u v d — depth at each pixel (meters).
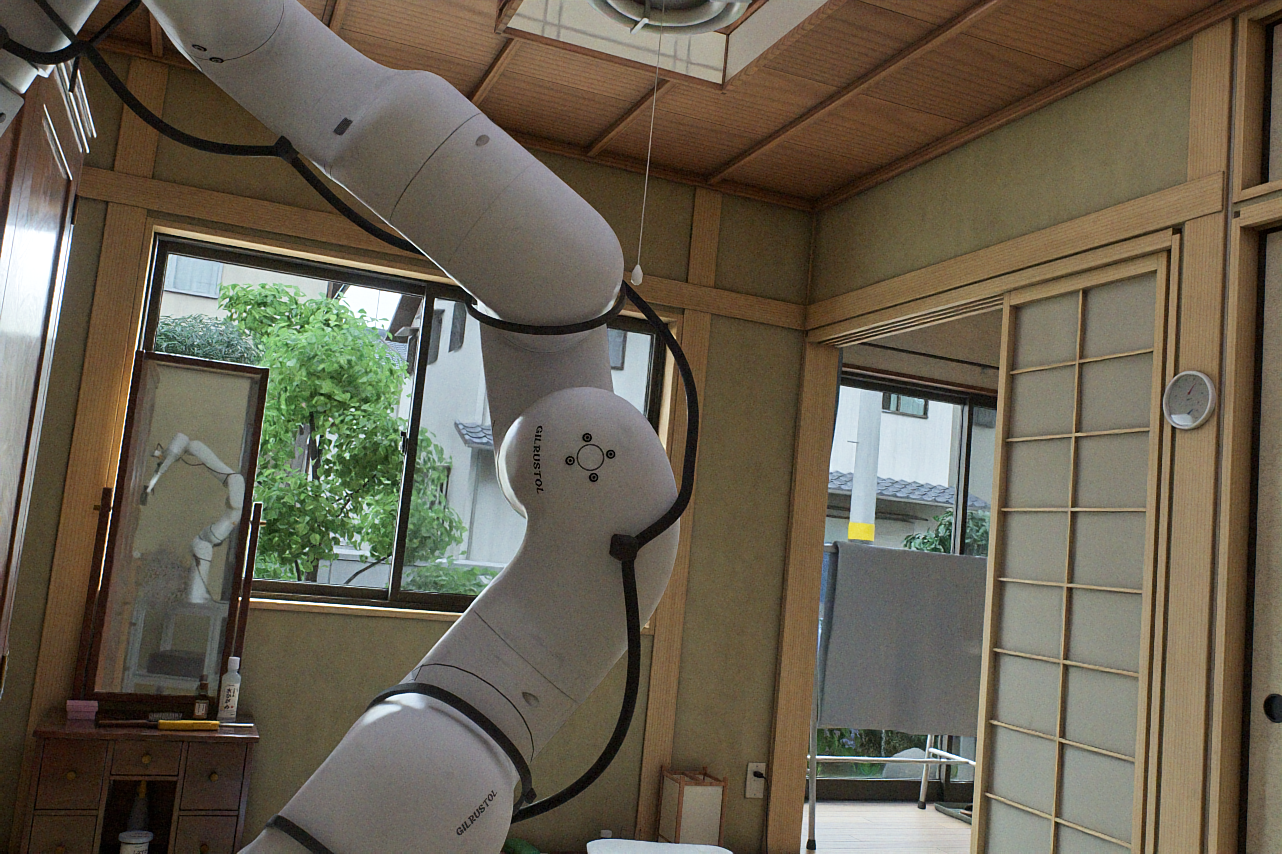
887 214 3.690
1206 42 2.529
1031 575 2.898
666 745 3.766
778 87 3.162
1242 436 2.346
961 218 3.313
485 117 0.629
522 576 0.604
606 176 3.840
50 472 3.141
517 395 0.716
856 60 2.948
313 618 3.379
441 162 0.602
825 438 4.061
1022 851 2.799
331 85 0.688
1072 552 2.774
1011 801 2.842
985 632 2.995
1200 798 2.286
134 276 3.247
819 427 4.055
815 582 4.004
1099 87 2.846
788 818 3.899
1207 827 2.276
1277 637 2.240
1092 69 2.835
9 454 1.551
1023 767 2.834
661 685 3.774
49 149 1.526
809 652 3.975
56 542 3.125
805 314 4.079
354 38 3.111
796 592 3.972
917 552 4.391
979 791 2.935
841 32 2.802
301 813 0.507
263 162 3.416
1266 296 2.367
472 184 0.604
